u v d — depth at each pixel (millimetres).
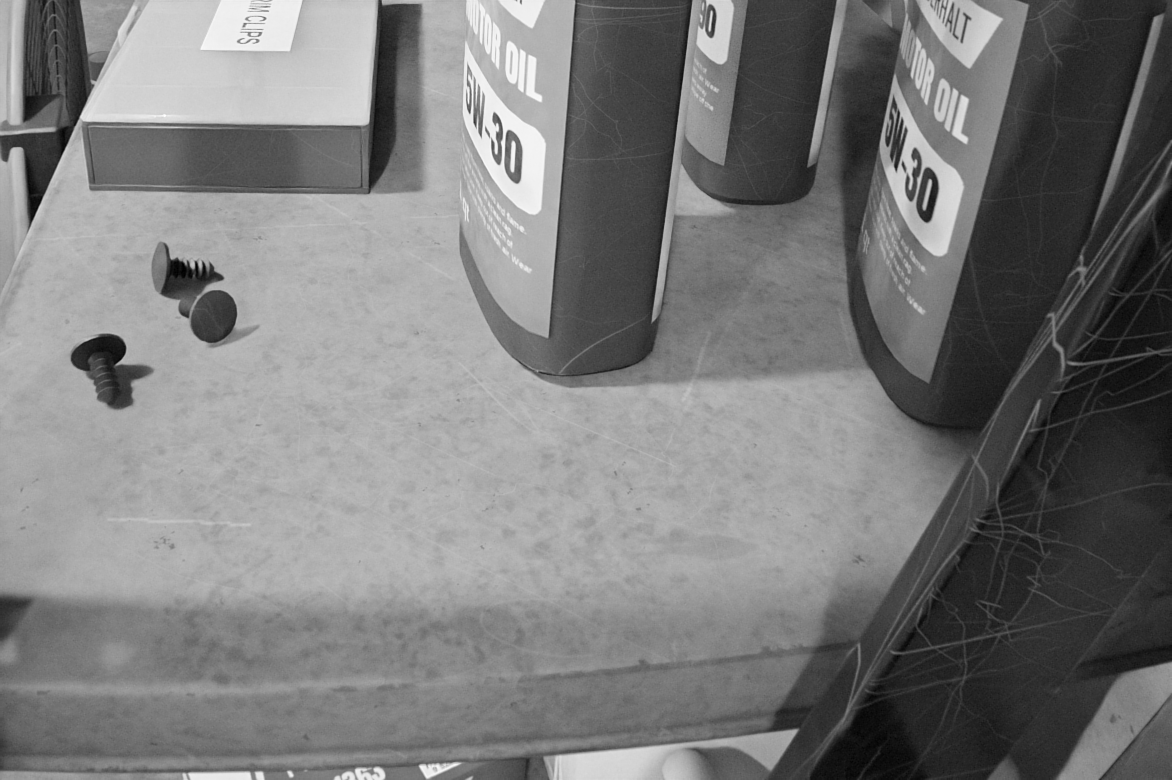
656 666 260
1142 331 184
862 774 233
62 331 367
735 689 267
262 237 426
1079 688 485
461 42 605
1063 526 204
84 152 444
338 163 451
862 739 227
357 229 434
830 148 509
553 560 289
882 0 716
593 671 258
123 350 349
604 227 330
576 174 321
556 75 311
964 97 301
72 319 374
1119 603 218
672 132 326
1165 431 196
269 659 257
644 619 272
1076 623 219
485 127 356
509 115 332
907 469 322
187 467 314
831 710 228
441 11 645
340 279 403
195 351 362
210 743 256
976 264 309
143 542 288
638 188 327
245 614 269
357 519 300
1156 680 431
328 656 259
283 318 381
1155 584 278
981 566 205
